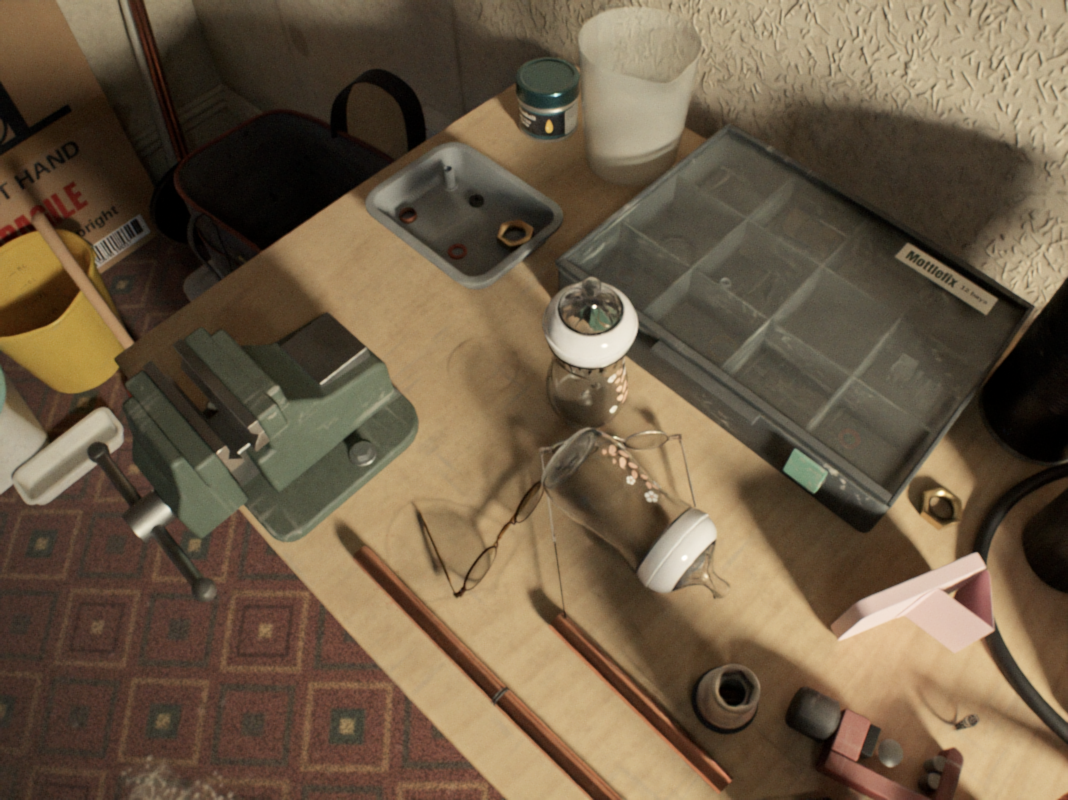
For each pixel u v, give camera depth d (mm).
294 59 1560
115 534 1498
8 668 1355
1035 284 707
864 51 686
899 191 757
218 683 1347
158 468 552
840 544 611
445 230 788
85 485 1556
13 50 1415
